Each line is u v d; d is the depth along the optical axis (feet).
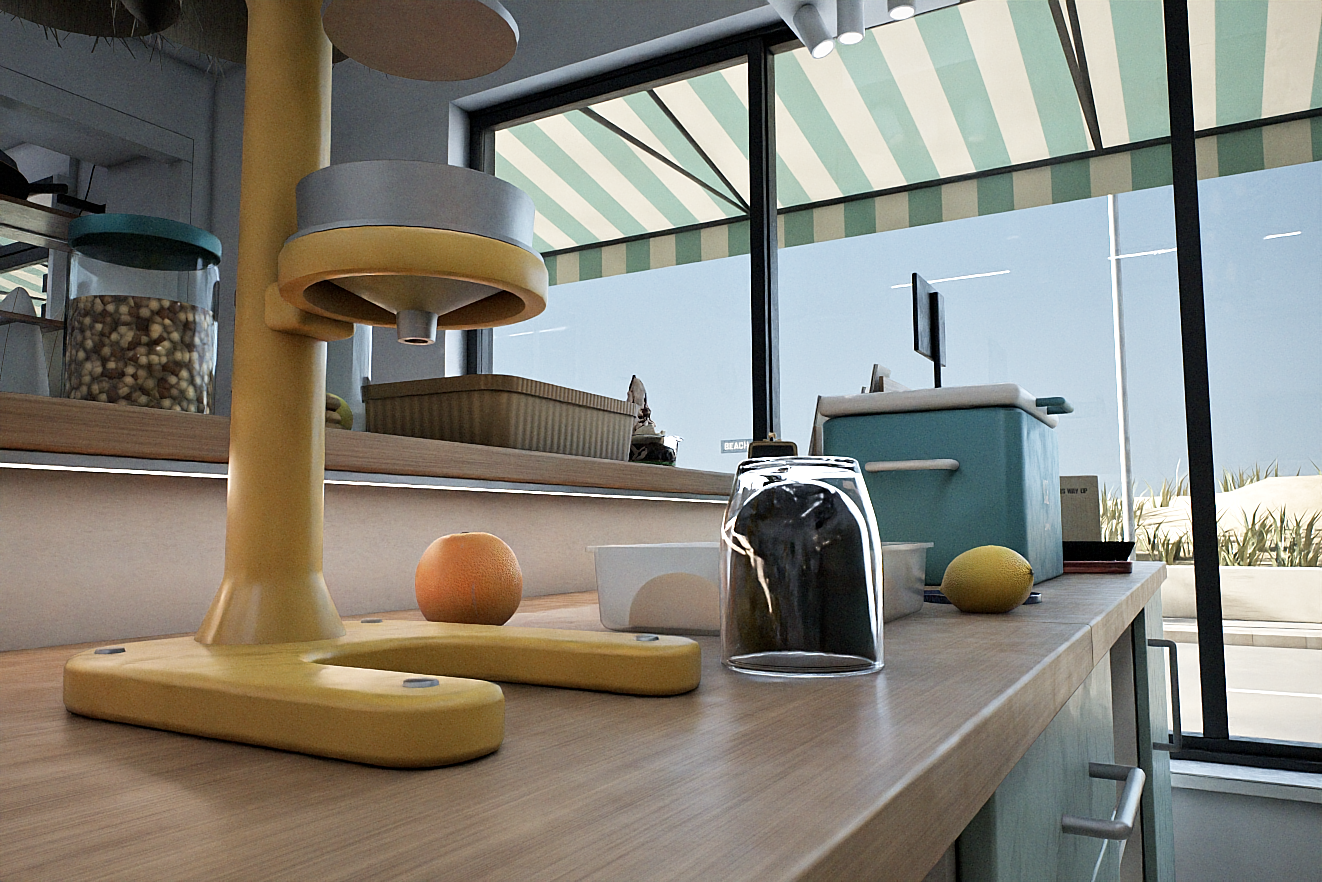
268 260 1.472
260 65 1.507
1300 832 6.340
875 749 1.020
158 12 6.411
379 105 11.356
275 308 1.453
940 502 3.887
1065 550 4.930
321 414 1.516
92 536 2.064
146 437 1.941
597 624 2.375
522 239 1.349
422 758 0.933
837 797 0.838
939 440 3.908
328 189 1.249
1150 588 4.662
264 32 1.510
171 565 2.218
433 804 0.822
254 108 1.504
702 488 4.074
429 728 0.936
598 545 3.772
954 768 1.065
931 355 6.940
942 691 1.379
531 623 2.408
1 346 11.447
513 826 0.760
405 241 1.202
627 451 3.809
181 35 6.613
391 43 1.438
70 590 2.019
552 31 10.098
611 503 3.870
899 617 2.526
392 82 11.273
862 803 0.820
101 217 2.147
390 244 1.198
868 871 0.793
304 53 1.521
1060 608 2.785
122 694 1.154
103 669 1.185
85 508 2.054
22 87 10.872
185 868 0.669
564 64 9.983
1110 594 3.356
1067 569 4.930
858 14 7.557
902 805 0.886
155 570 2.183
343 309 1.463
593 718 1.194
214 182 12.877
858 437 4.082
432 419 3.183
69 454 1.824
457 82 10.740
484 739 0.975
